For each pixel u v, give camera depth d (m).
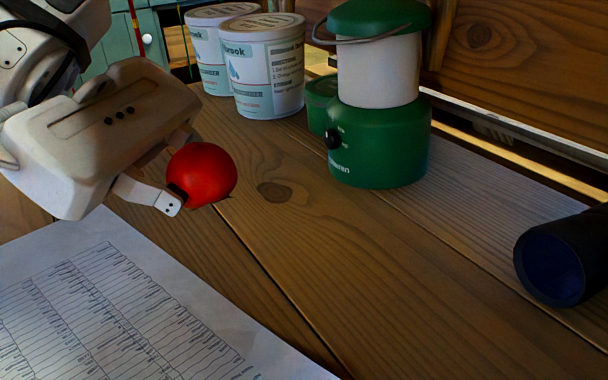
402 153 0.491
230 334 0.353
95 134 0.357
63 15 0.377
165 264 0.429
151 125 0.403
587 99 0.430
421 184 0.511
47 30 0.341
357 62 0.464
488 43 0.505
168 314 0.375
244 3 0.808
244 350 0.339
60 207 0.323
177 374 0.326
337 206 0.488
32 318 0.383
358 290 0.382
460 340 0.332
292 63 0.663
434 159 0.556
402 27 0.433
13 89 0.365
